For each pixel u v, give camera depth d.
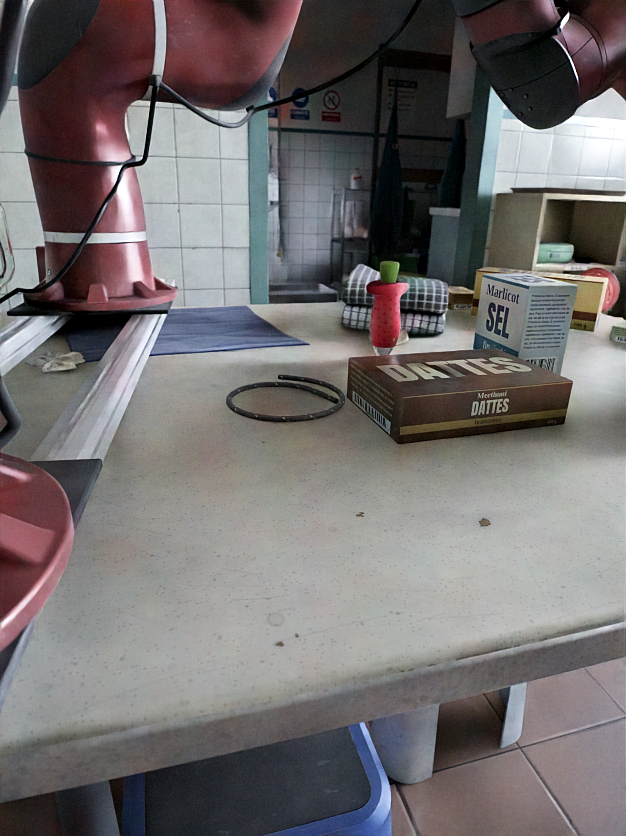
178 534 0.303
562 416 0.462
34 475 0.264
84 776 0.197
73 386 0.530
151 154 1.824
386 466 0.386
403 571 0.277
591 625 0.249
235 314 0.863
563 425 0.465
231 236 1.991
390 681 0.223
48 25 0.558
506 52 0.461
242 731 0.210
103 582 0.264
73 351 0.642
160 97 0.652
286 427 0.448
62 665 0.216
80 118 0.621
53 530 0.223
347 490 0.353
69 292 0.712
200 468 0.377
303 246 5.393
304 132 5.007
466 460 0.398
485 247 2.273
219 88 0.664
